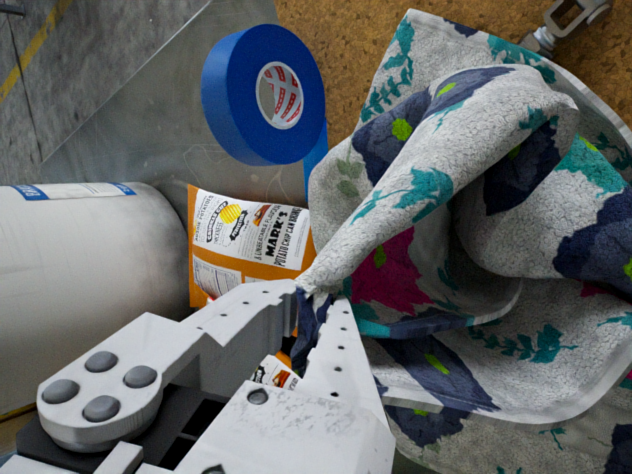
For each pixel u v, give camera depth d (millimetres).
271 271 359
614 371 205
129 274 449
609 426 263
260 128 314
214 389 125
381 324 175
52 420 87
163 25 2008
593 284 245
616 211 207
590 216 209
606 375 207
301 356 154
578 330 224
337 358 127
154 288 468
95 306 426
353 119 345
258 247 367
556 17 247
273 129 323
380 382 166
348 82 344
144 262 462
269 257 360
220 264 394
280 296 156
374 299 188
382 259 206
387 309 187
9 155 3363
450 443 328
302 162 388
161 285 474
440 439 331
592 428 269
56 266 405
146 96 521
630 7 233
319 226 324
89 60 2452
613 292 234
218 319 138
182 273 491
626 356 203
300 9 363
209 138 461
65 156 671
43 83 2844
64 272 408
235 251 381
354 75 340
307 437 92
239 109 301
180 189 503
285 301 160
